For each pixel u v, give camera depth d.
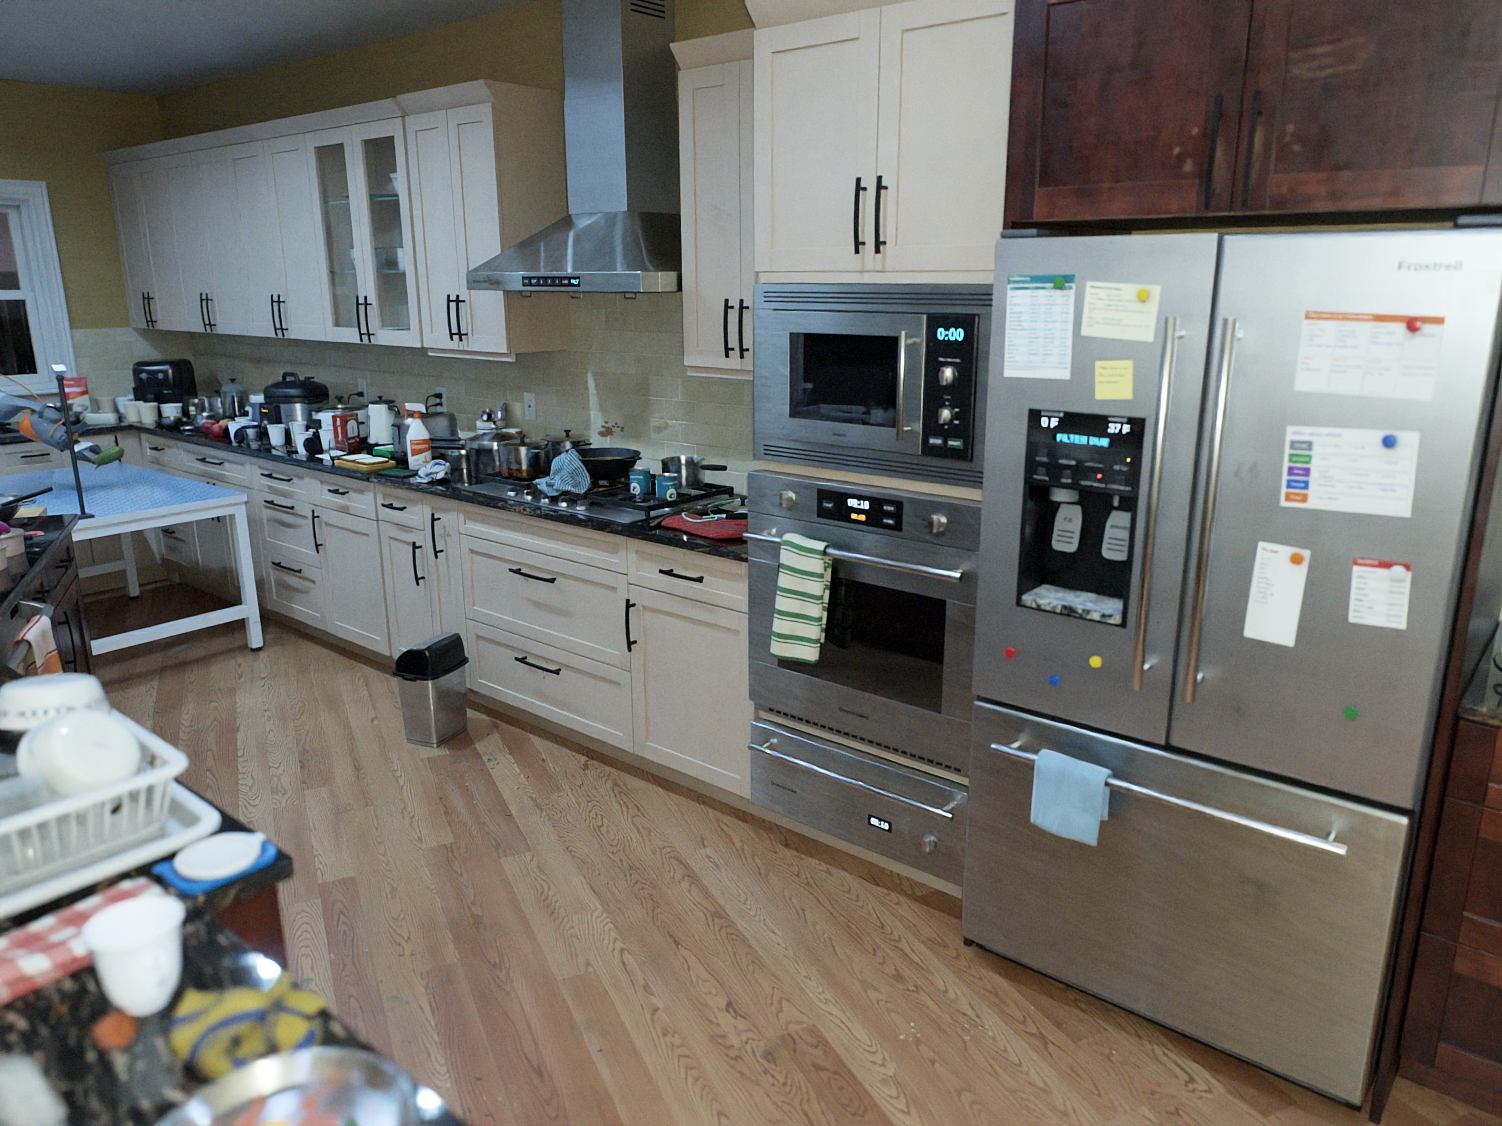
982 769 2.538
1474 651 2.081
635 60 3.543
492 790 3.615
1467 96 1.738
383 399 4.923
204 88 5.809
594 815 3.446
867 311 2.663
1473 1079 2.132
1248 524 2.037
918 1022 2.489
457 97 3.951
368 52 4.798
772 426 2.915
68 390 5.959
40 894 1.338
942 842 2.819
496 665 4.067
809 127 2.690
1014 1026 2.475
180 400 6.098
